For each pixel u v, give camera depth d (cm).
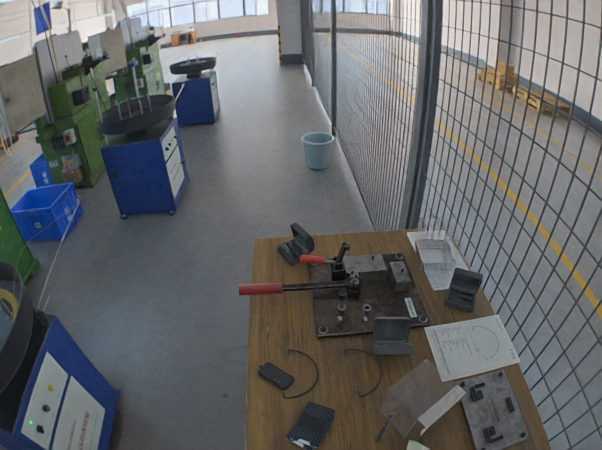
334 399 61.7
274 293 81.1
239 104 487.4
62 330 102.3
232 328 173.4
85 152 288.3
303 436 54.3
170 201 253.9
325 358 69.6
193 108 408.3
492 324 72.6
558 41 511.6
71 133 264.2
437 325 74.3
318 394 62.8
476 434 50.7
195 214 258.0
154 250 225.2
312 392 63.2
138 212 257.6
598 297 166.2
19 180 347.1
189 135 395.4
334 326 74.9
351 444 53.7
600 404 108.3
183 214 258.7
